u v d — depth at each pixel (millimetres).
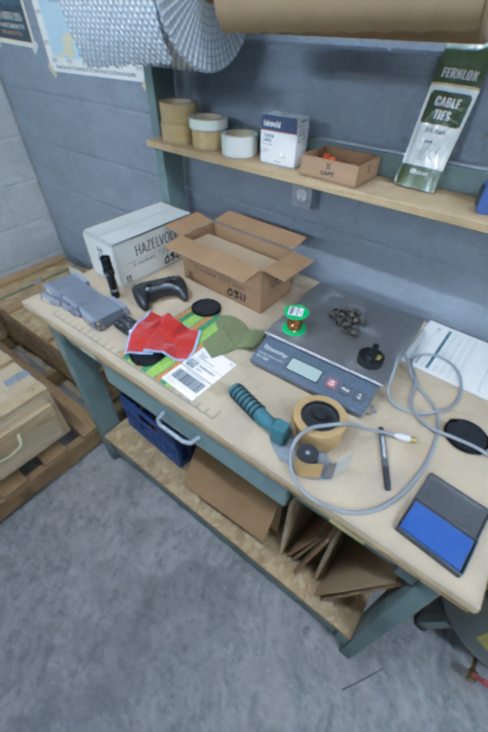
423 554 583
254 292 1009
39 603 1259
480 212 714
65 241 2196
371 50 796
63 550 1384
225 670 1139
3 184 1865
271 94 976
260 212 1210
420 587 649
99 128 1461
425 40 548
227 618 1236
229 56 812
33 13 1335
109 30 737
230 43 799
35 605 1255
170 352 899
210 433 763
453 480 677
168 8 661
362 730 1048
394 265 1030
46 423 1463
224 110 1085
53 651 1166
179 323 943
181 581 1315
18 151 1855
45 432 1480
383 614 809
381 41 776
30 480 1475
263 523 1101
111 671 1133
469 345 956
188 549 1393
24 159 1891
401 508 637
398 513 631
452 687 1118
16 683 1109
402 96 806
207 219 1165
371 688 1113
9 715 1059
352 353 840
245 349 927
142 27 687
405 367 893
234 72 1004
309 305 976
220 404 800
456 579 558
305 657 1165
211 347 922
